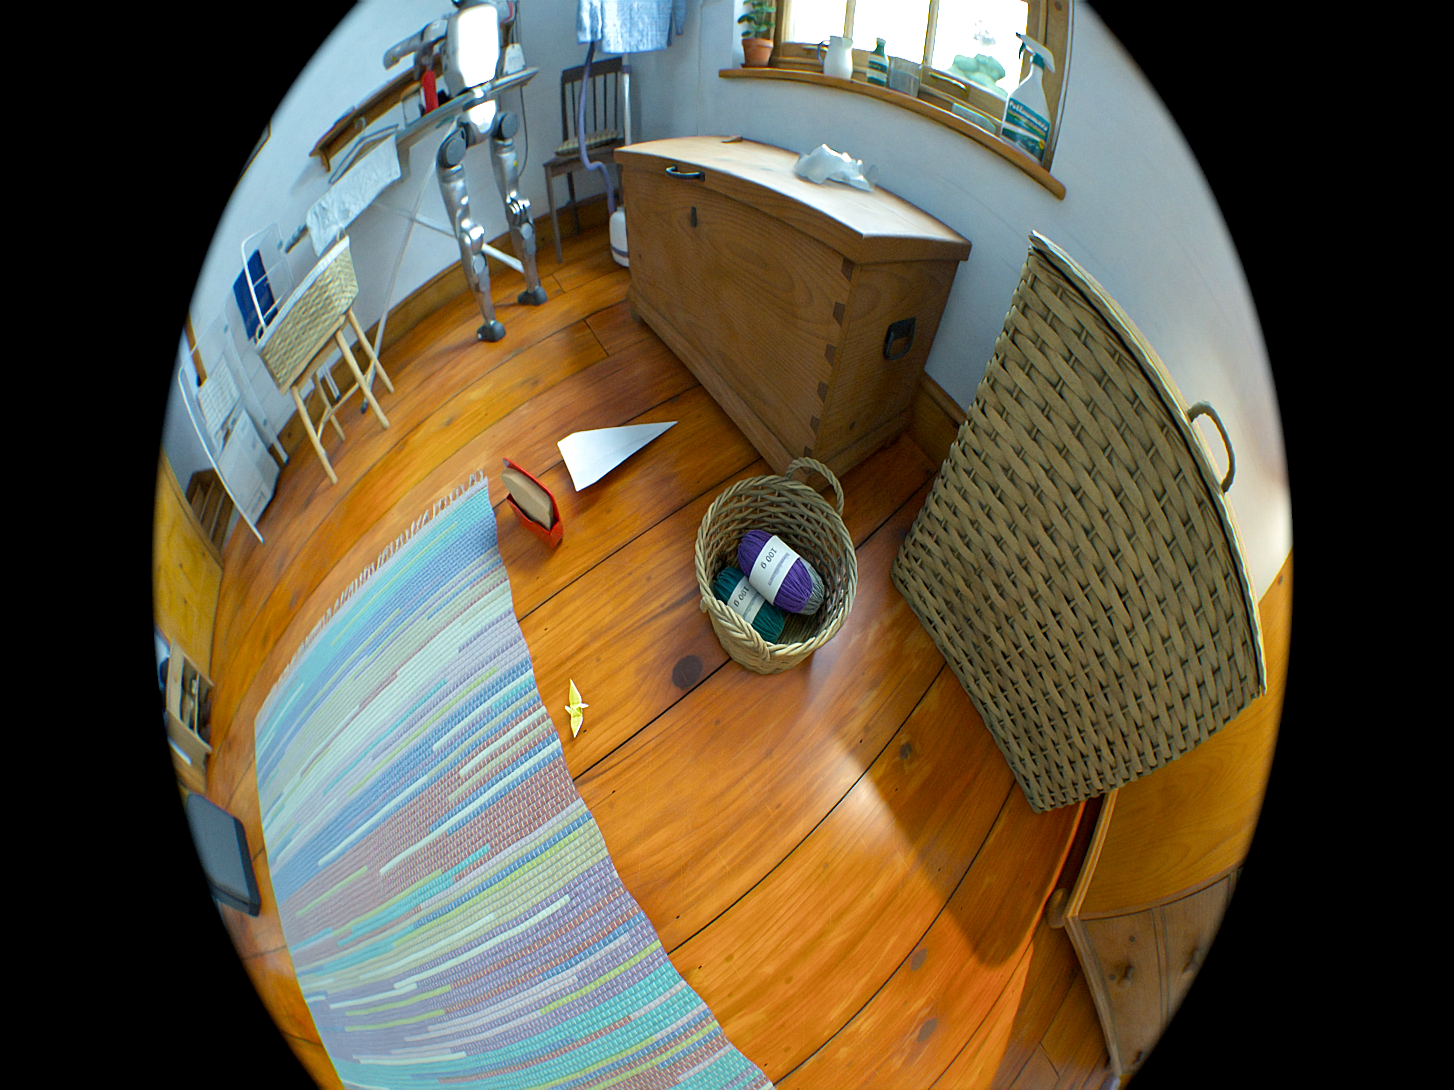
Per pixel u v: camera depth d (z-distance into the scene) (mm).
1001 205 426
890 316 532
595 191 1556
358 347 1081
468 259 859
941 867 481
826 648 663
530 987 365
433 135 742
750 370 723
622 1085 302
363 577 668
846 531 594
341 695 520
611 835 508
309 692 495
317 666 532
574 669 625
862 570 739
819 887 483
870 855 502
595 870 478
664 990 398
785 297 545
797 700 620
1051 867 435
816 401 595
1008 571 456
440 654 605
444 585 673
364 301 983
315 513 761
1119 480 235
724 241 601
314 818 361
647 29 632
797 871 495
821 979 411
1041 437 332
